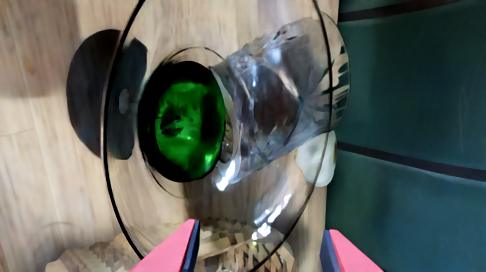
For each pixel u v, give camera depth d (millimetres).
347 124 416
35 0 273
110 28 298
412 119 356
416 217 374
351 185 430
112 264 282
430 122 344
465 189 333
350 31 389
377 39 367
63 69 292
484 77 308
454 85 324
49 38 283
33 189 308
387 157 386
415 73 345
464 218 339
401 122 365
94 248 329
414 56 343
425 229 369
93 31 294
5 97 282
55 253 331
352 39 389
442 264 364
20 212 309
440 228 357
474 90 314
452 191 341
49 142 303
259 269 352
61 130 304
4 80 279
